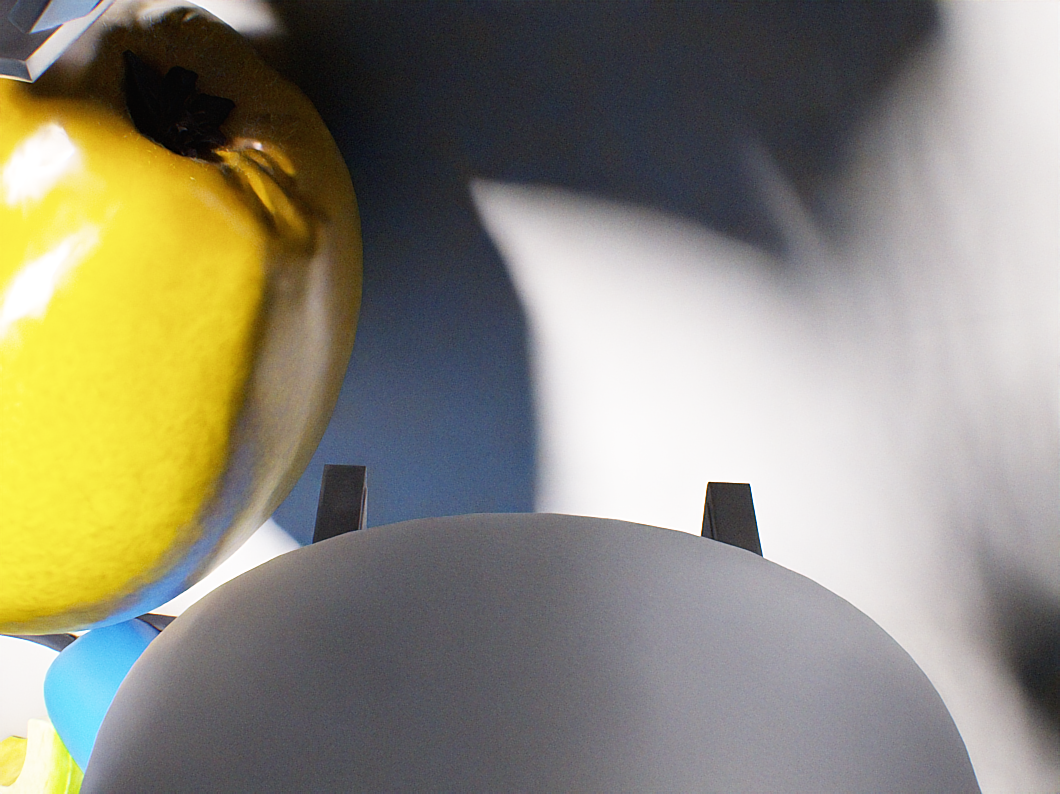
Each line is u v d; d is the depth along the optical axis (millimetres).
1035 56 238
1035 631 306
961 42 241
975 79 244
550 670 143
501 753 135
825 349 285
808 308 281
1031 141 246
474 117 283
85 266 241
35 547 255
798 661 151
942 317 272
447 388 326
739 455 307
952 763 155
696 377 300
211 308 248
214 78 262
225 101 260
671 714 140
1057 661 309
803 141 261
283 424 268
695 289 287
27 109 246
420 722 138
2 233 245
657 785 133
